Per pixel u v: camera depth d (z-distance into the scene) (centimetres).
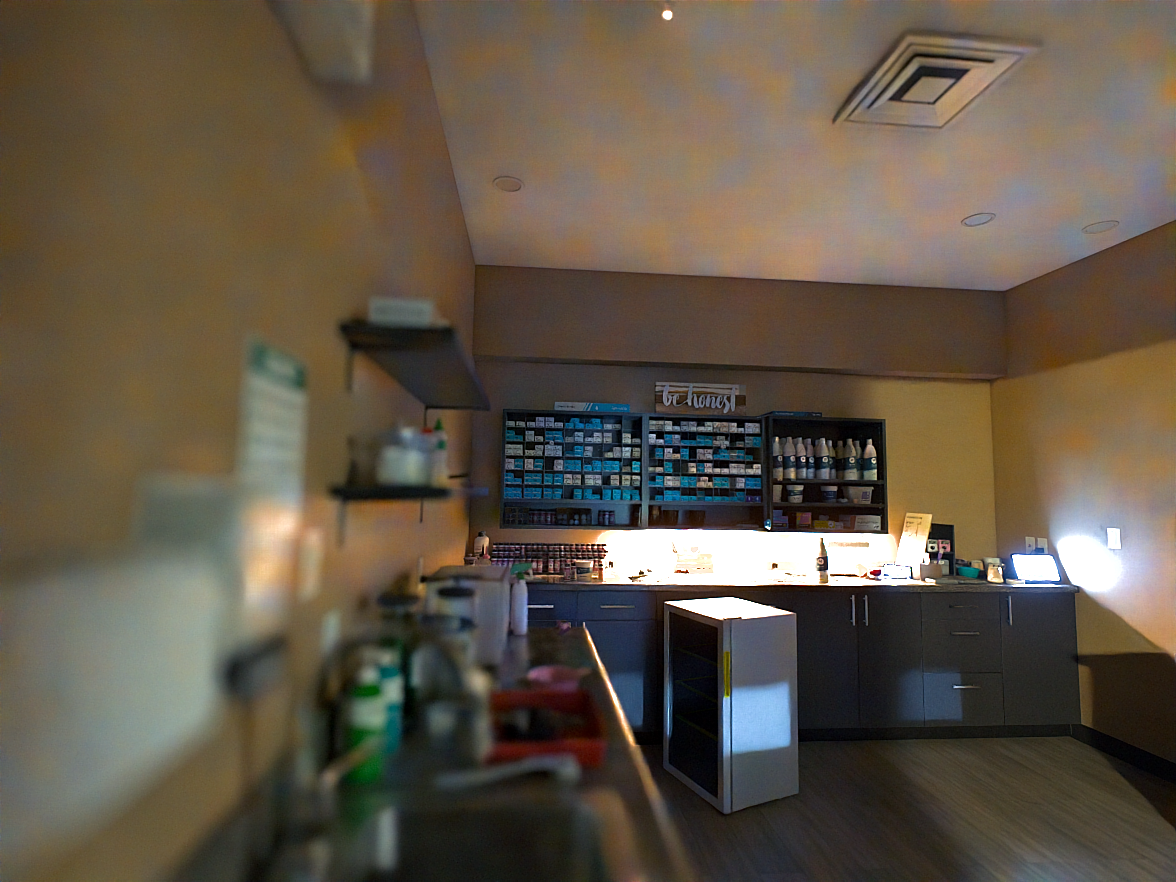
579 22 185.6
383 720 108.0
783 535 407.5
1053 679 353.7
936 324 412.3
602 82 212.6
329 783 83.3
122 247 54.9
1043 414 384.9
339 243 116.2
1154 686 313.1
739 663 272.3
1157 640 312.1
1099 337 348.3
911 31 185.8
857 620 346.4
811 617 343.8
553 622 330.6
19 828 30.8
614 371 406.6
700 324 397.1
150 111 58.4
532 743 110.7
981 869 229.5
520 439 374.5
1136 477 325.1
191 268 66.1
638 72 207.2
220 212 71.9
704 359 395.3
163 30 60.1
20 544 44.7
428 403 209.8
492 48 197.2
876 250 354.1
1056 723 351.6
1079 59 197.4
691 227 327.8
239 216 76.6
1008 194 286.0
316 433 106.2
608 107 226.4
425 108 201.7
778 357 400.0
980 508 421.9
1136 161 256.2
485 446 394.5
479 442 394.4
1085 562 353.4
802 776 302.5
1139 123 230.3
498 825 97.7
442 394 189.0
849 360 404.4
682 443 384.5
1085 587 353.0
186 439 66.0
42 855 47.5
